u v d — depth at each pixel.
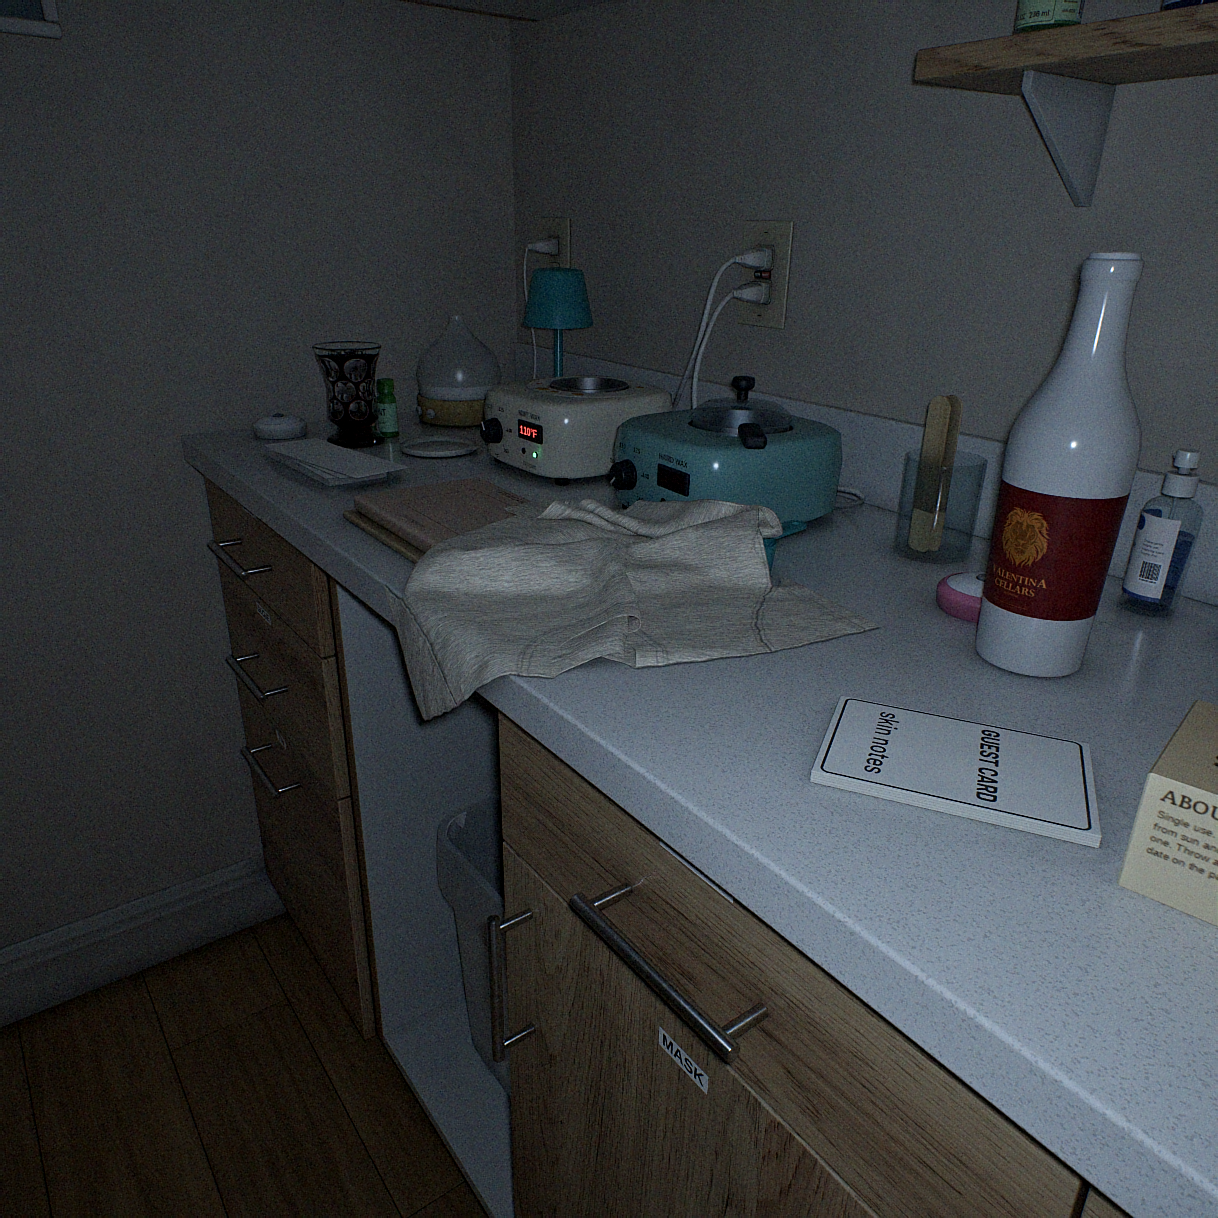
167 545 1.394
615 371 1.396
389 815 1.200
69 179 1.182
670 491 0.918
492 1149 1.161
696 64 1.156
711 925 0.555
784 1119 0.539
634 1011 0.657
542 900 0.741
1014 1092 0.370
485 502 0.956
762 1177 0.571
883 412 1.043
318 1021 1.486
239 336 1.360
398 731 1.166
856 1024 0.470
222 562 1.398
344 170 1.373
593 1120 0.754
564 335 1.514
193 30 1.209
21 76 1.123
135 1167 1.258
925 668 0.672
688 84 1.174
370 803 1.176
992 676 0.662
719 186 1.169
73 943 1.495
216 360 1.352
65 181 1.180
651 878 0.599
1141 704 0.628
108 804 1.469
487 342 1.602
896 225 0.979
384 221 1.431
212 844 1.599
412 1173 1.254
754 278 1.148
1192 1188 0.318
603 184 1.351
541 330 1.565
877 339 1.029
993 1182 0.419
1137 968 0.403
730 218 1.166
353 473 1.087
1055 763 0.541
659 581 0.801
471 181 1.493
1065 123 0.757
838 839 0.483
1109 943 0.417
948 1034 0.392
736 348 1.206
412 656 0.774
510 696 0.658
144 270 1.262
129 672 1.422
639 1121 0.688
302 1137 1.300
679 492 0.900
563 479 1.116
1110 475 0.598
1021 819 0.491
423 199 1.456
